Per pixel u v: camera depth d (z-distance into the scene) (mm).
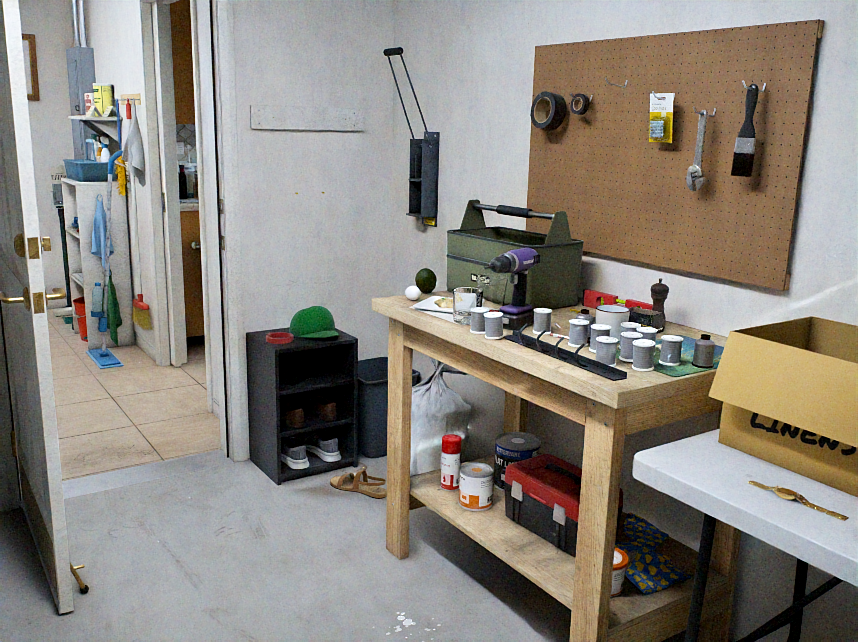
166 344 4710
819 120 1931
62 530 2298
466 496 2525
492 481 2537
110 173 4626
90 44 5314
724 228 2154
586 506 1904
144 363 4774
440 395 3008
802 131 1942
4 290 2690
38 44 5634
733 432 1769
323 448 3361
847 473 1561
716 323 2241
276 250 3351
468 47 3024
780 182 2005
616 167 2447
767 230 2049
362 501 3114
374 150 3504
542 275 2418
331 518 2975
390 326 2575
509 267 2156
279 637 2285
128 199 4940
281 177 3296
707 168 2178
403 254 3574
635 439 2543
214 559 2679
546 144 2692
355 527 2914
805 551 1397
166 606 2416
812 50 1899
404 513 2672
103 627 2310
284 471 3252
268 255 3337
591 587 1922
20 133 2030
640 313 2221
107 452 3505
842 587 2017
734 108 2089
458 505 2561
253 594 2488
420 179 3275
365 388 3409
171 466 3370
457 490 2665
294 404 3333
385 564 2676
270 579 2572
